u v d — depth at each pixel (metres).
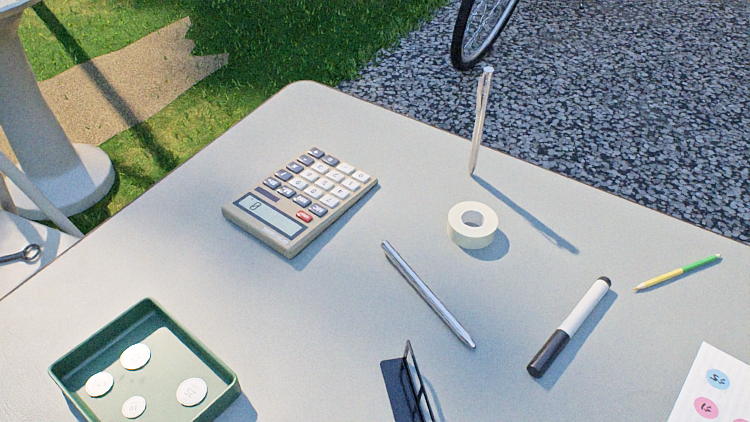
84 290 0.544
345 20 2.399
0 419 0.455
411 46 2.252
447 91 2.033
